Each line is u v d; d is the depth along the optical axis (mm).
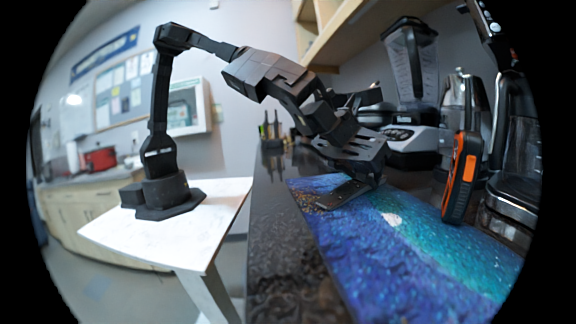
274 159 644
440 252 109
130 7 737
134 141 1124
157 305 693
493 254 67
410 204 211
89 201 707
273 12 1063
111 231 232
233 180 567
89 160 731
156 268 908
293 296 105
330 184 334
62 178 623
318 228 192
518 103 71
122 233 234
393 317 69
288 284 117
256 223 214
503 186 119
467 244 100
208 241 242
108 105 981
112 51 843
